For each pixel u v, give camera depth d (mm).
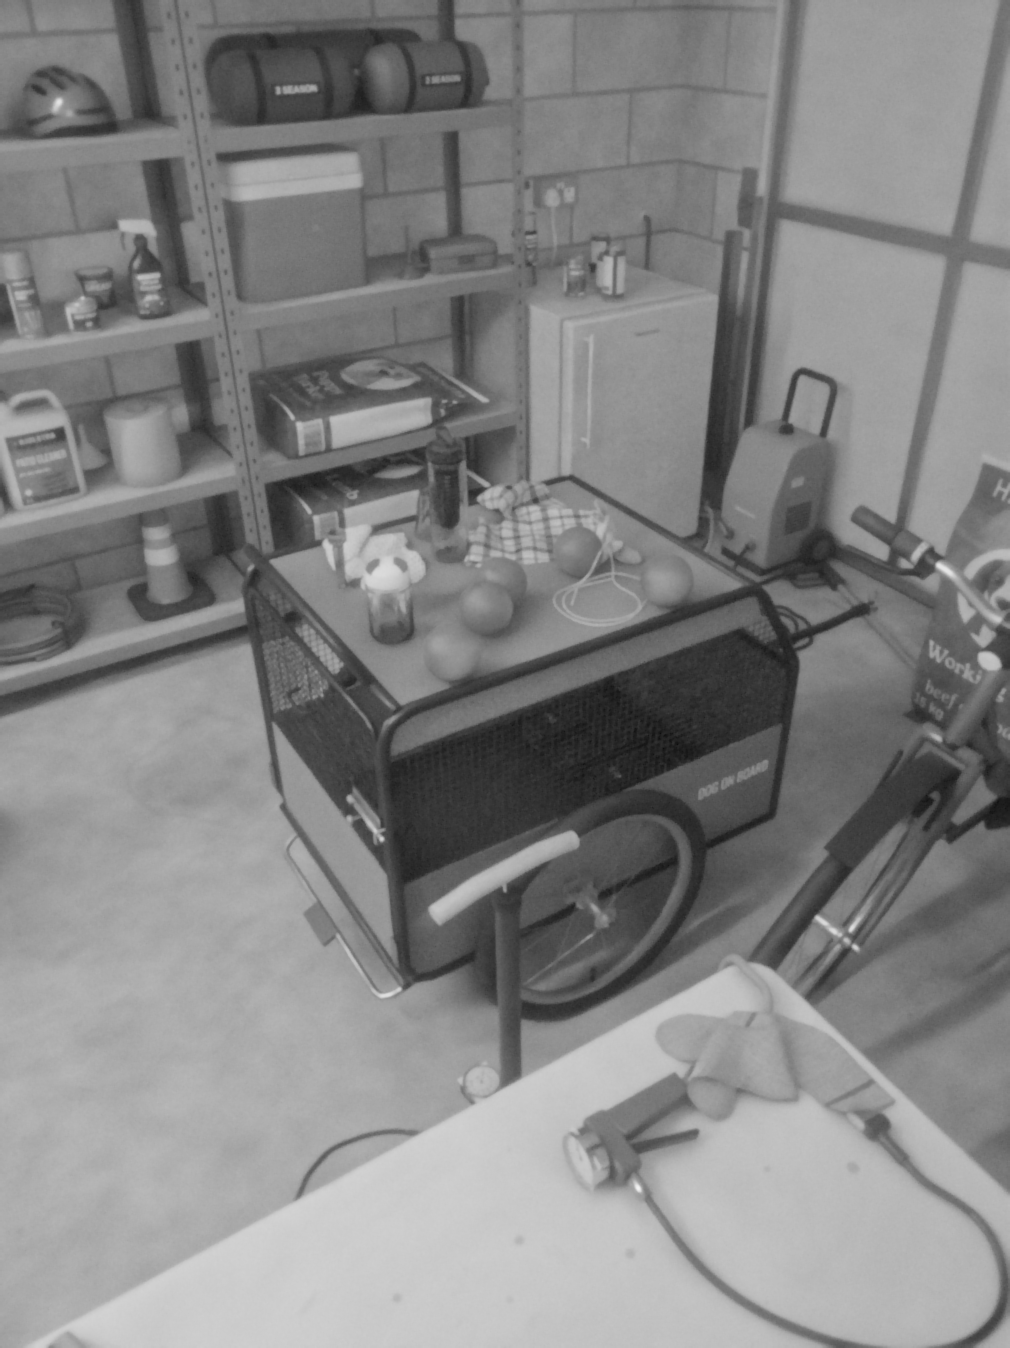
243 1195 1798
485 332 3489
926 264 3032
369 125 2717
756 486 3455
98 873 2441
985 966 2183
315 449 3048
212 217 2622
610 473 3404
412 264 3051
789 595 3459
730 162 3511
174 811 2617
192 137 2516
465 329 3541
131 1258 1712
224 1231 1747
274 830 2555
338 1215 1001
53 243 2828
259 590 2041
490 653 1730
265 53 2575
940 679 2794
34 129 2469
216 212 2621
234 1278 954
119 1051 2040
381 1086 1969
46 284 2864
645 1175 1029
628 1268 956
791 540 3532
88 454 3012
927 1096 1936
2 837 2547
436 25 3079
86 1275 1691
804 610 3379
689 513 3675
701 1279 948
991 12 2661
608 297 3227
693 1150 1050
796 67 3196
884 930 2267
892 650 3178
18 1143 1883
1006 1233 978
